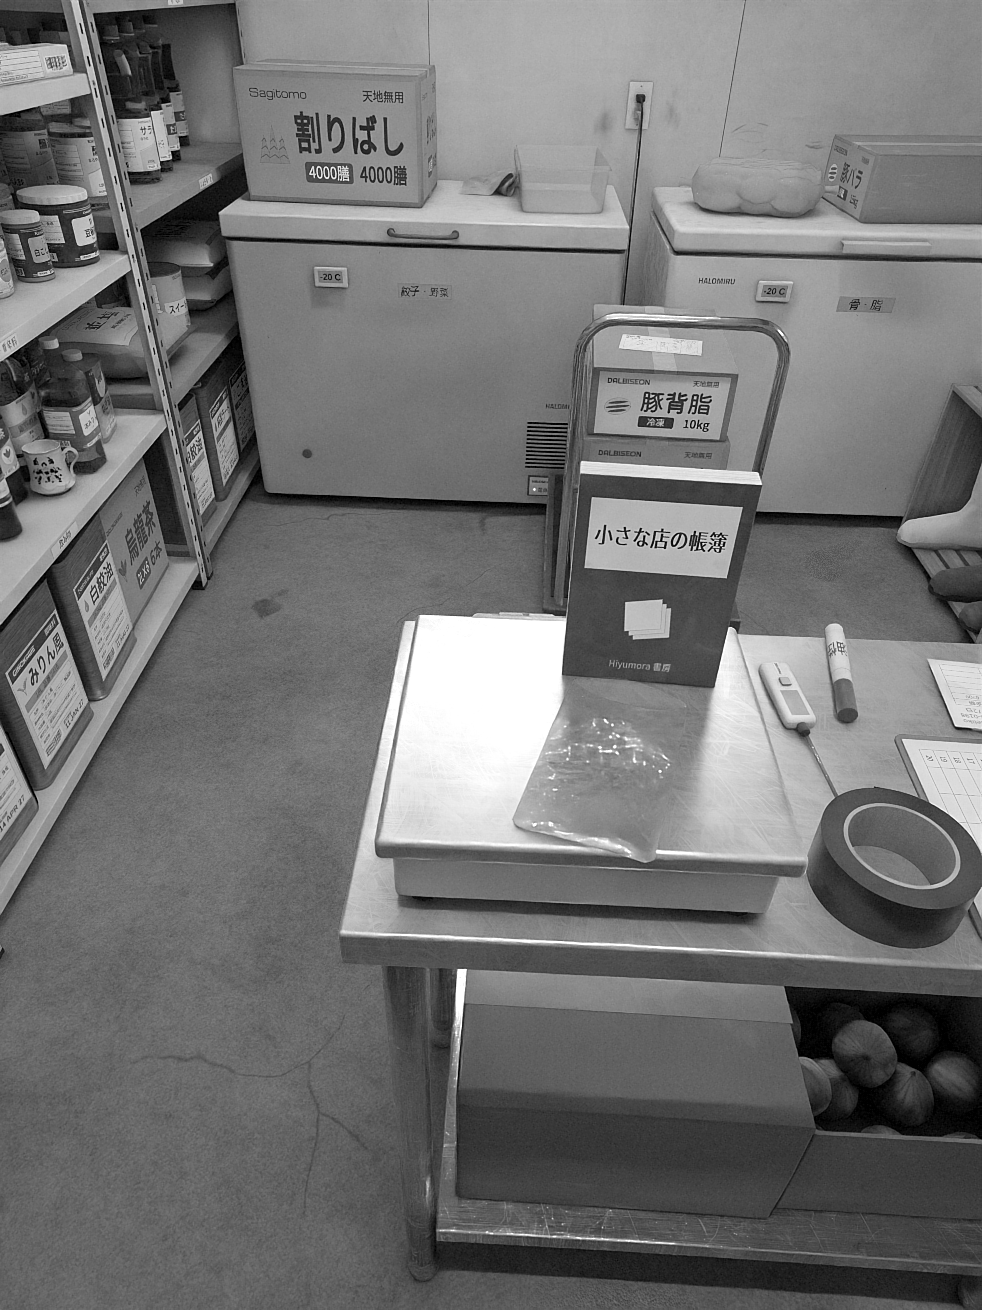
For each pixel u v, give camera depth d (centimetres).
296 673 213.0
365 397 256.8
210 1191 122.3
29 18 229.6
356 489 275.5
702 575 66.5
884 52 255.9
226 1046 138.6
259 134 229.6
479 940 63.5
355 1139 128.0
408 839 59.6
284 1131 128.7
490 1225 104.6
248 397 287.2
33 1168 124.4
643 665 72.4
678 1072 95.4
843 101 263.4
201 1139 127.6
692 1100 93.1
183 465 223.6
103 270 177.5
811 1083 107.2
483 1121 94.0
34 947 152.0
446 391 254.6
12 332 146.7
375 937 63.7
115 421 201.8
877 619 236.7
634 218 284.7
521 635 78.5
